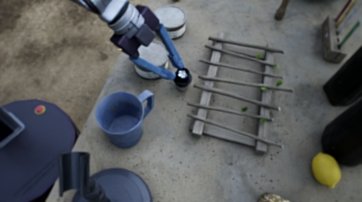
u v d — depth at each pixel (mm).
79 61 1753
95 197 365
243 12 871
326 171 540
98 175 535
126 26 496
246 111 666
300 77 734
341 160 579
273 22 852
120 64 730
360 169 597
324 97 701
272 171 585
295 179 578
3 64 1708
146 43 516
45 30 1892
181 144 610
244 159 598
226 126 594
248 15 864
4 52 1762
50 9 2013
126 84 692
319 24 858
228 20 846
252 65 749
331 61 768
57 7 2030
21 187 1058
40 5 2031
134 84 694
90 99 1597
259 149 574
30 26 1905
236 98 638
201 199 547
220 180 570
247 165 590
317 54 784
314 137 636
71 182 315
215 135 613
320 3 918
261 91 674
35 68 1703
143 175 567
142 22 509
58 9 2018
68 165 313
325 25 822
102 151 592
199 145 611
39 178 1080
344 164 591
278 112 669
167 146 606
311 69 752
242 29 827
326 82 696
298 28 843
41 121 1220
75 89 1632
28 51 1781
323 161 550
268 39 808
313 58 775
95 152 590
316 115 669
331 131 576
